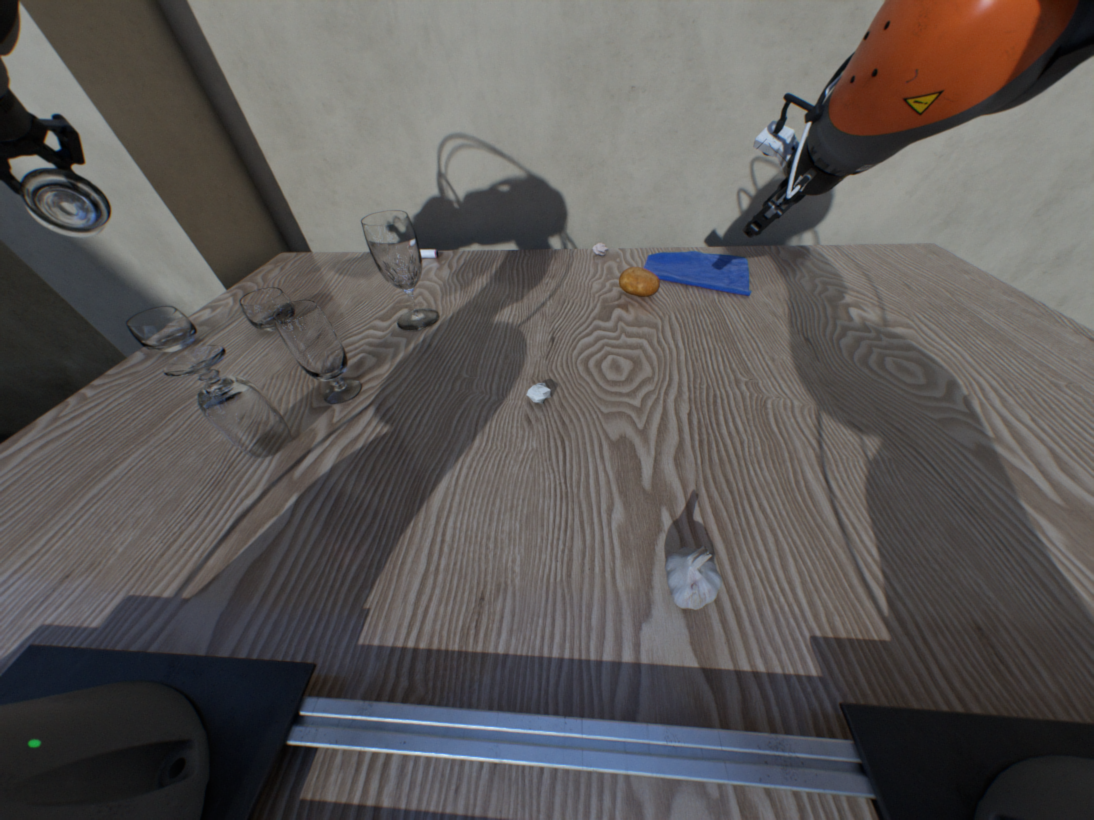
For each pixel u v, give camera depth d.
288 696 0.312
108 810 0.227
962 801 0.256
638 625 0.371
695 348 0.701
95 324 1.144
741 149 0.948
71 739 0.237
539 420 0.581
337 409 0.617
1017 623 0.360
